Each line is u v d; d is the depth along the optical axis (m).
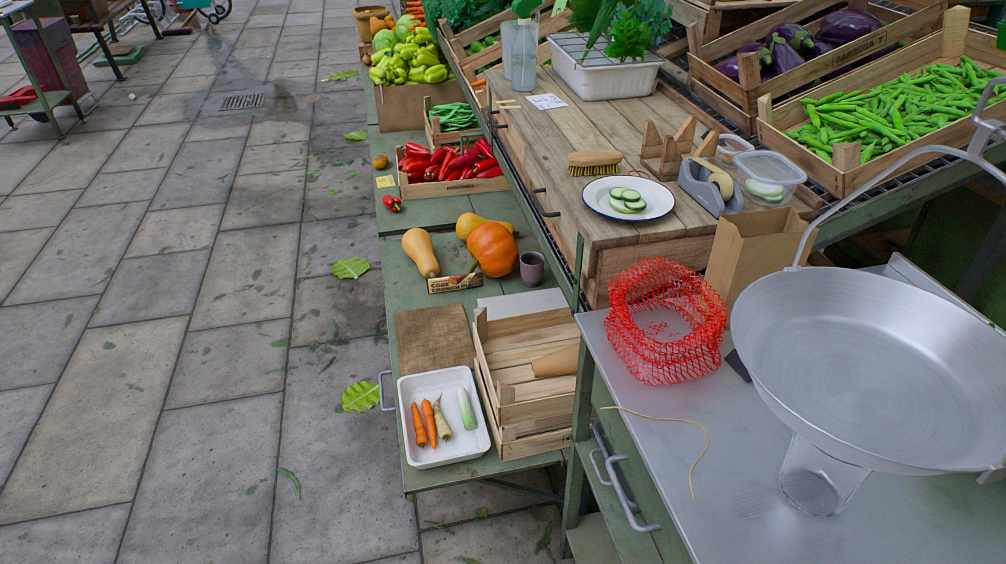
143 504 1.700
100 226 2.951
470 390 1.542
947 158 1.150
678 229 1.070
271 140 3.794
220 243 2.816
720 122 1.499
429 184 2.384
